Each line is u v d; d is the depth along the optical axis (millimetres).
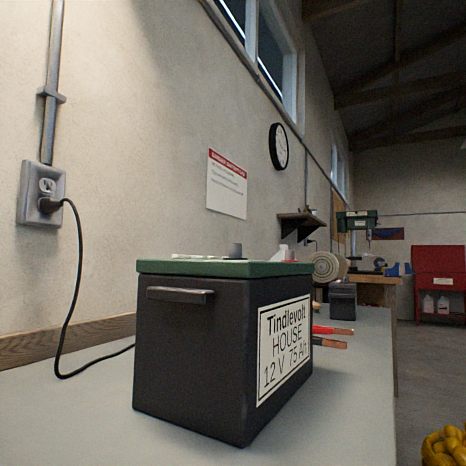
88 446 320
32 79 598
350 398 449
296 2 2403
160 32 941
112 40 775
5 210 551
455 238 5419
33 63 600
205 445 326
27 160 570
